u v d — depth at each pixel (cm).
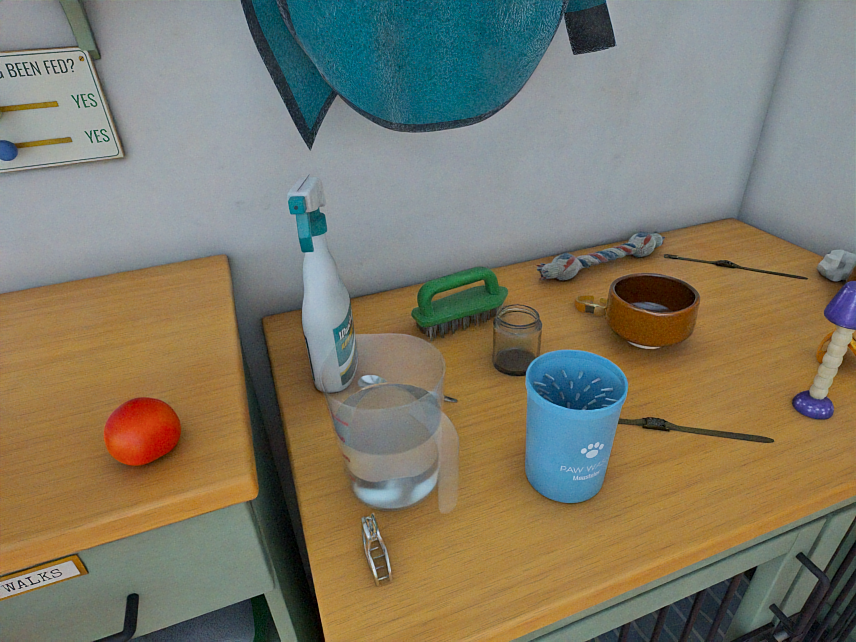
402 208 88.4
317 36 63.0
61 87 64.1
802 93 97.7
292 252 85.6
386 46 65.0
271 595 58.3
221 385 54.4
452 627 45.2
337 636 45.0
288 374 75.2
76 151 67.8
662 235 108.6
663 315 70.3
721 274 94.1
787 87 100.1
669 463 59.1
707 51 93.7
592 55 86.7
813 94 96.0
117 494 43.2
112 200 73.1
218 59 69.3
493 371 73.9
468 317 84.5
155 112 69.8
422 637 44.6
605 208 102.9
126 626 45.9
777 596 70.5
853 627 97.2
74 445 48.1
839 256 88.7
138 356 59.3
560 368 56.1
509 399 68.9
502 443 62.6
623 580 48.4
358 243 88.7
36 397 54.0
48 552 41.1
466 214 93.1
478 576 48.9
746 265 96.5
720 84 98.0
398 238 90.8
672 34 89.8
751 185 111.6
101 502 42.6
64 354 60.2
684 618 107.6
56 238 73.0
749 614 72.8
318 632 117.8
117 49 65.2
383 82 66.3
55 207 71.2
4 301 71.2
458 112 72.2
